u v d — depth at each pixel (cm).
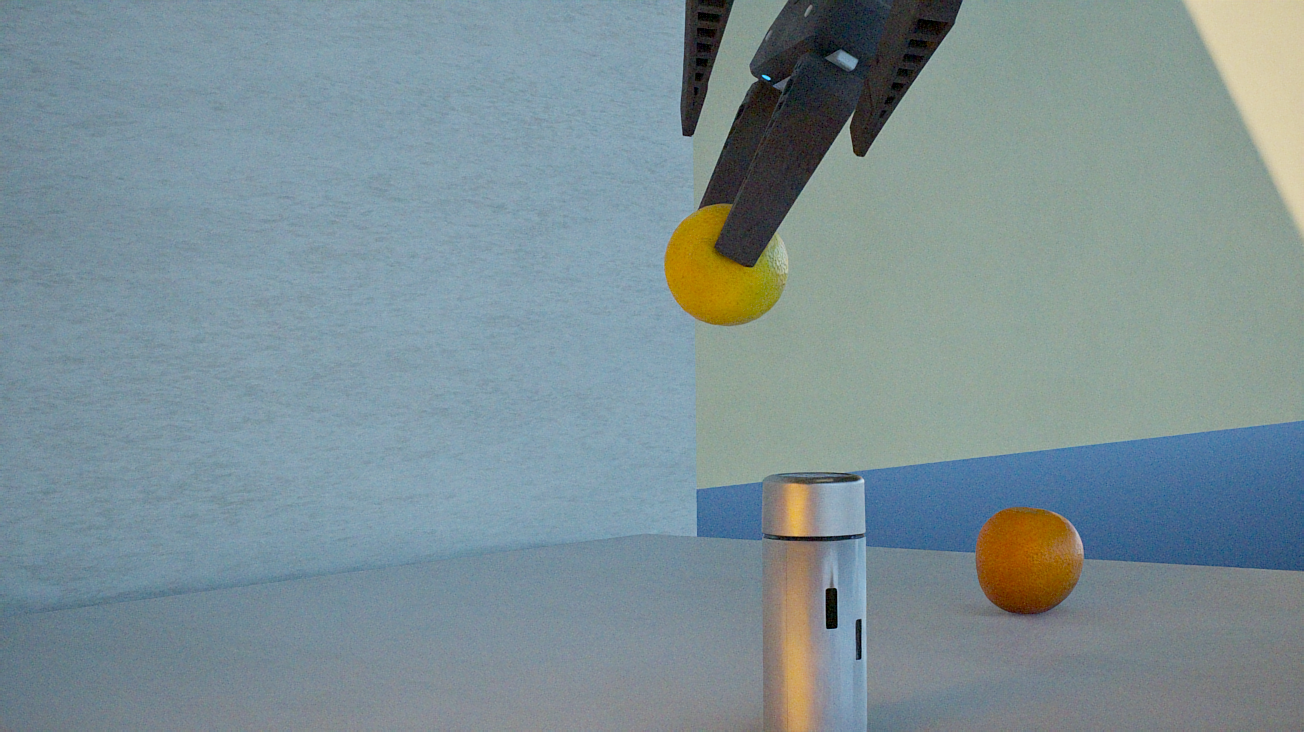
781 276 102.6
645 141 226.7
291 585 173.6
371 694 121.0
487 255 206.6
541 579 176.3
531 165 211.8
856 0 99.0
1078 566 150.6
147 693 121.9
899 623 148.0
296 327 186.5
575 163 217.3
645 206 226.7
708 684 123.4
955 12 91.0
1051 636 141.0
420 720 112.8
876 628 145.7
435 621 151.3
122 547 171.3
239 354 181.2
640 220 226.1
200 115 177.7
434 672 128.7
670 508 230.4
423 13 199.3
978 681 123.4
